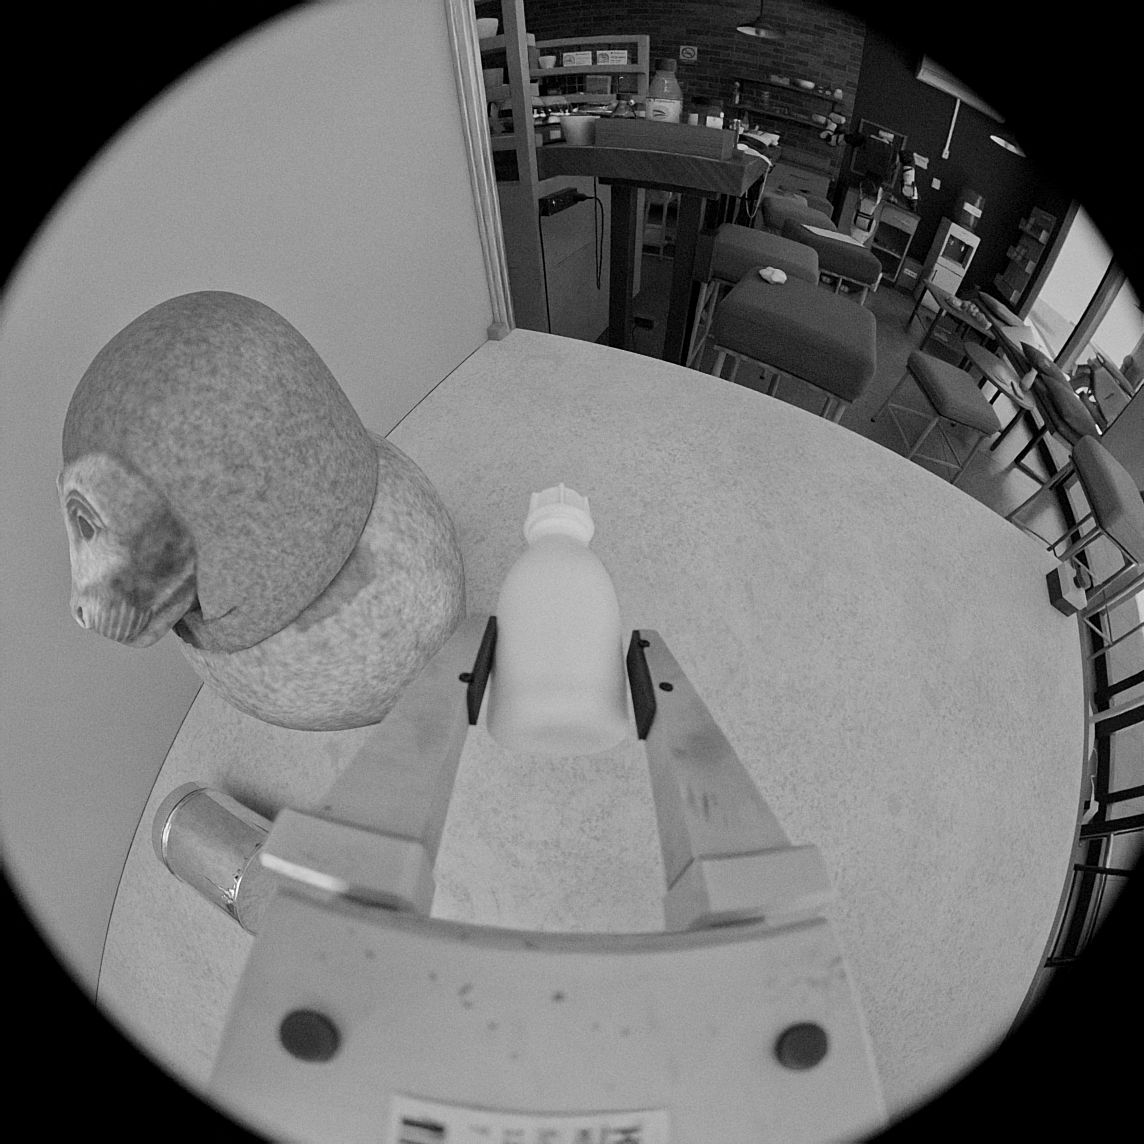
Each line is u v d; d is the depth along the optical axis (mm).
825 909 284
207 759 373
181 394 102
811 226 1148
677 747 78
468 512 522
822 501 511
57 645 207
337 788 59
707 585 460
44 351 119
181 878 217
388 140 303
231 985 232
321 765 378
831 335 664
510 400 625
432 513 261
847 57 971
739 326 749
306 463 156
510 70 498
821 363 702
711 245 686
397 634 229
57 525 190
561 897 317
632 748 382
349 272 392
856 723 373
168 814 239
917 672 390
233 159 175
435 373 641
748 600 448
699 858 54
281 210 263
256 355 125
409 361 573
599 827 348
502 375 661
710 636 431
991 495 1388
